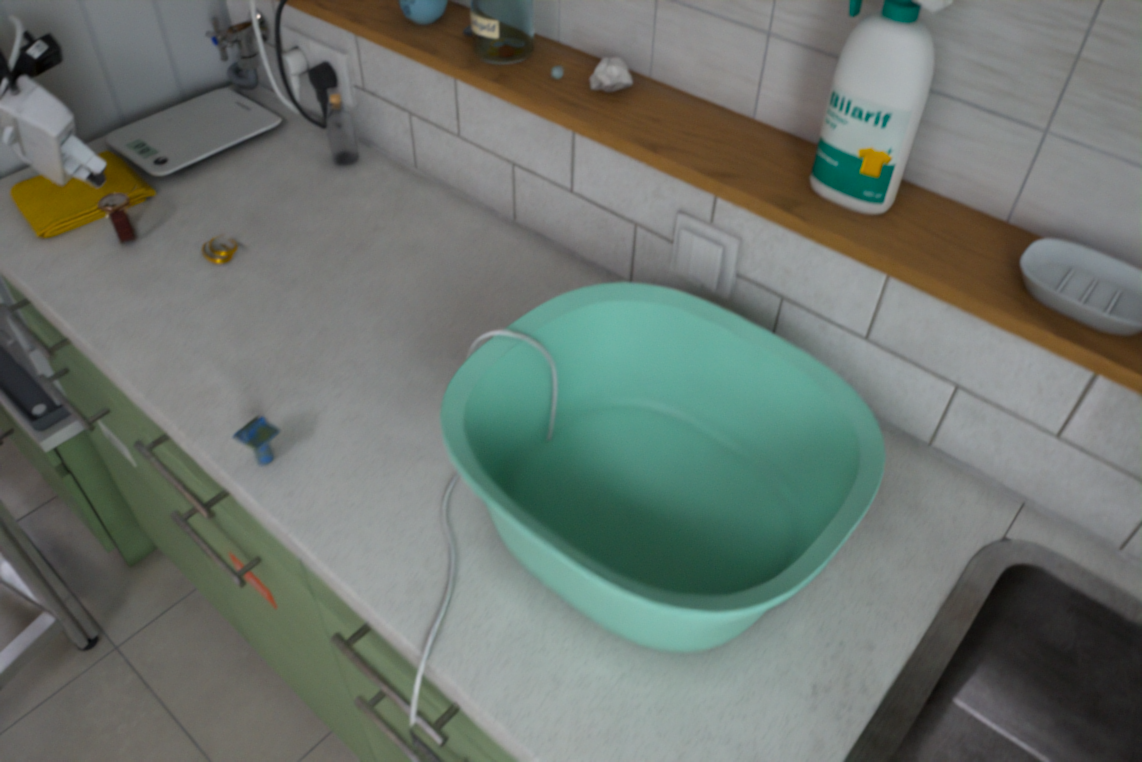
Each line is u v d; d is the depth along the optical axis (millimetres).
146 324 1008
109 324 1007
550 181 1076
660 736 678
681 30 984
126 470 1461
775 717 690
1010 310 750
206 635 1698
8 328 1429
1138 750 826
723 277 954
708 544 803
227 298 1045
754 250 916
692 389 893
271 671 1649
